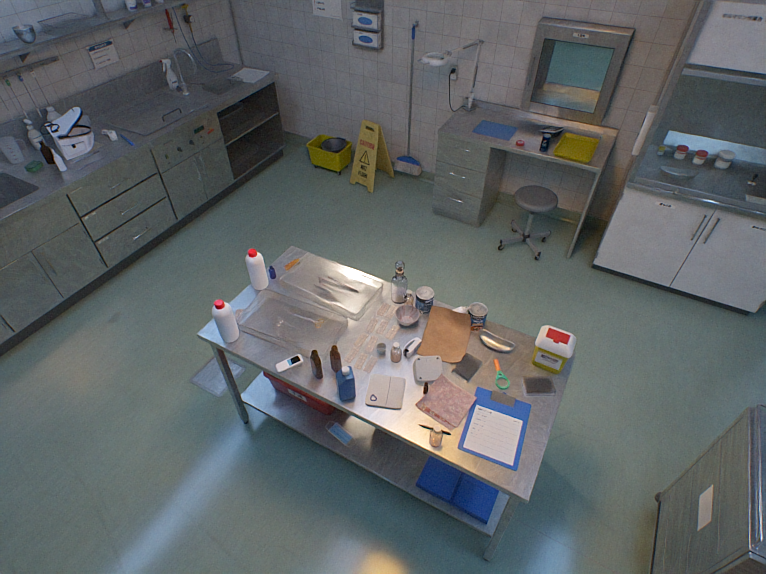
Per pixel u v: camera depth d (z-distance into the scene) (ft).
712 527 5.622
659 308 11.500
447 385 6.634
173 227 13.559
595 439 9.076
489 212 14.356
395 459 8.046
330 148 15.868
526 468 5.809
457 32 12.261
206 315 11.393
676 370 10.209
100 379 10.101
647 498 8.296
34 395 9.834
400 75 13.768
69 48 11.511
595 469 8.660
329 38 14.155
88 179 10.542
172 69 14.001
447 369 6.857
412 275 12.371
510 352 7.074
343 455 8.111
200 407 9.602
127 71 12.935
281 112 16.883
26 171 10.594
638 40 10.519
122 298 11.813
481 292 11.913
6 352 10.629
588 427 9.255
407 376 6.773
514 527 7.955
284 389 8.780
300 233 13.658
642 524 7.994
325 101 15.645
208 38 14.847
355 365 6.897
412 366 6.878
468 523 7.318
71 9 11.279
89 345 10.758
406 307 7.558
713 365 10.301
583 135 11.936
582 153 11.279
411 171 15.274
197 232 13.706
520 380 6.719
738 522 5.108
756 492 5.126
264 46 15.486
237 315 7.614
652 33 10.325
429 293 7.462
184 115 12.514
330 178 15.768
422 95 13.817
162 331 11.041
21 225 9.745
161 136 11.797
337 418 8.603
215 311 6.778
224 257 12.913
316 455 8.861
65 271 10.896
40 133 11.186
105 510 8.190
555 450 8.918
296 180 15.686
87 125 12.190
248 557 7.651
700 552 5.685
